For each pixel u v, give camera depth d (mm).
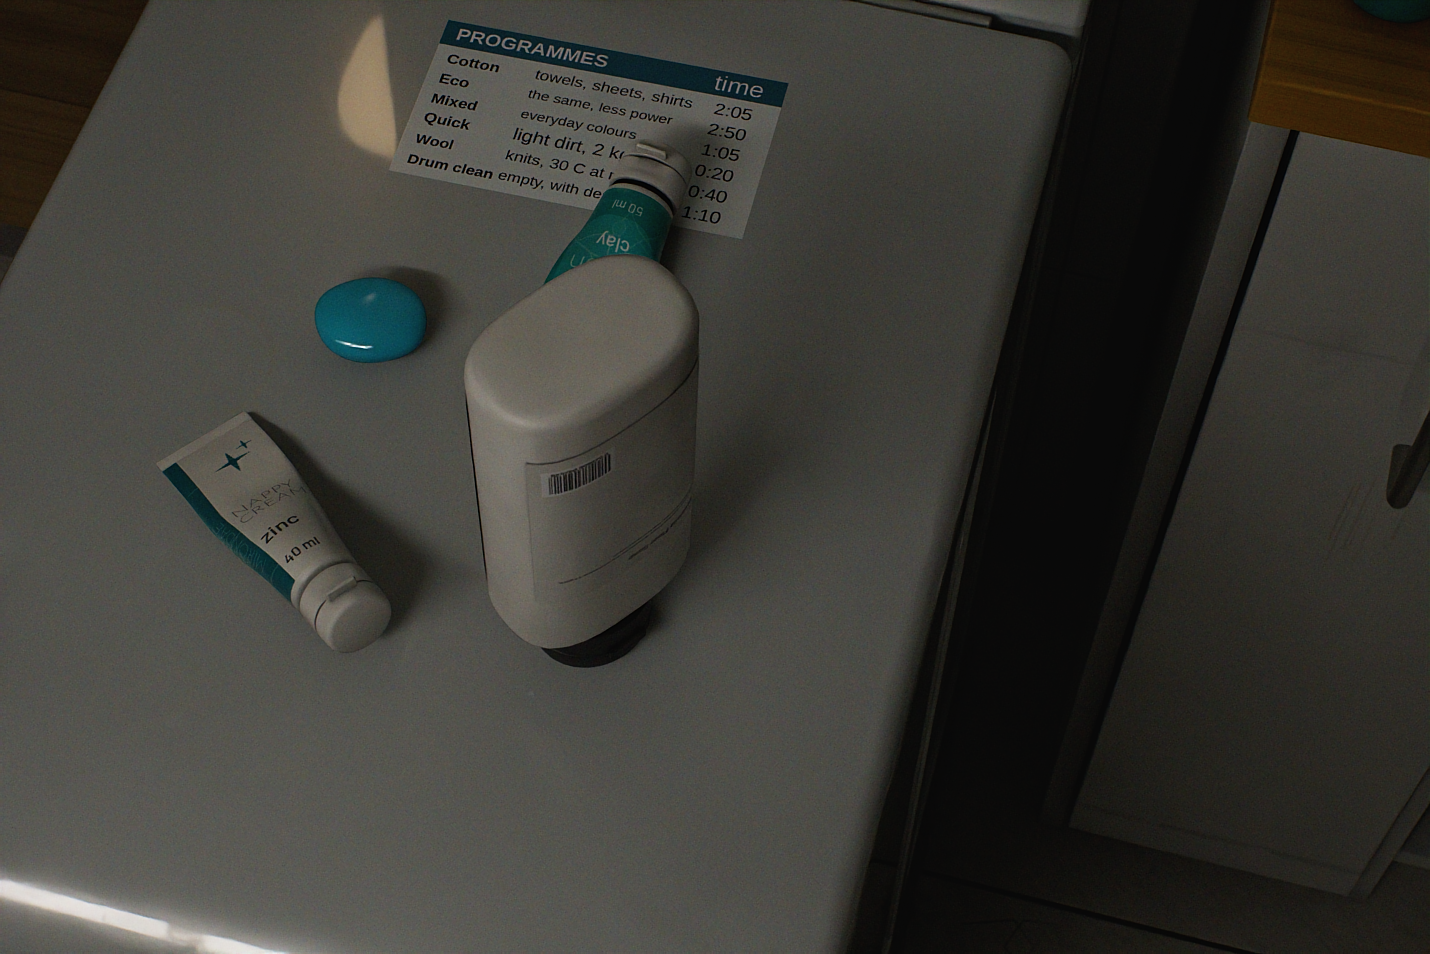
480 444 729
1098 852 1734
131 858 842
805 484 909
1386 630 1353
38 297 957
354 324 923
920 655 884
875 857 868
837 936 824
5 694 865
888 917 1464
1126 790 1618
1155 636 1429
